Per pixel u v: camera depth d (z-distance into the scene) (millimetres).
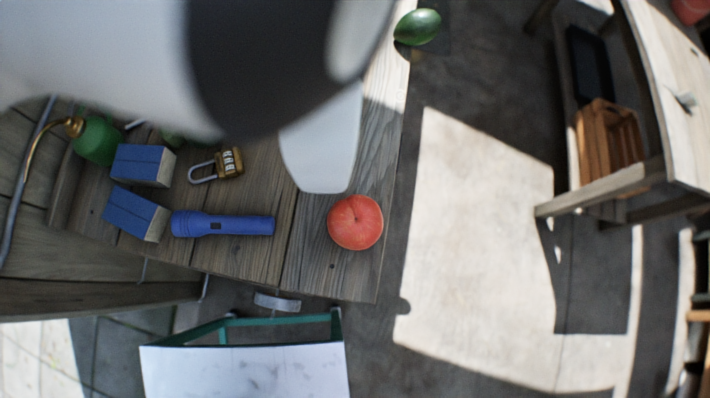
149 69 51
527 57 1707
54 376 1114
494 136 1556
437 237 1417
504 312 1354
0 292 340
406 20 548
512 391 1267
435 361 1289
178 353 586
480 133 1554
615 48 1832
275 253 500
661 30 797
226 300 1296
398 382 1260
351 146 204
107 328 1215
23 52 55
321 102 82
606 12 1935
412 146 1511
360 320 1315
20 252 393
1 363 1069
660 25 805
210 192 515
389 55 599
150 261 874
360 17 74
